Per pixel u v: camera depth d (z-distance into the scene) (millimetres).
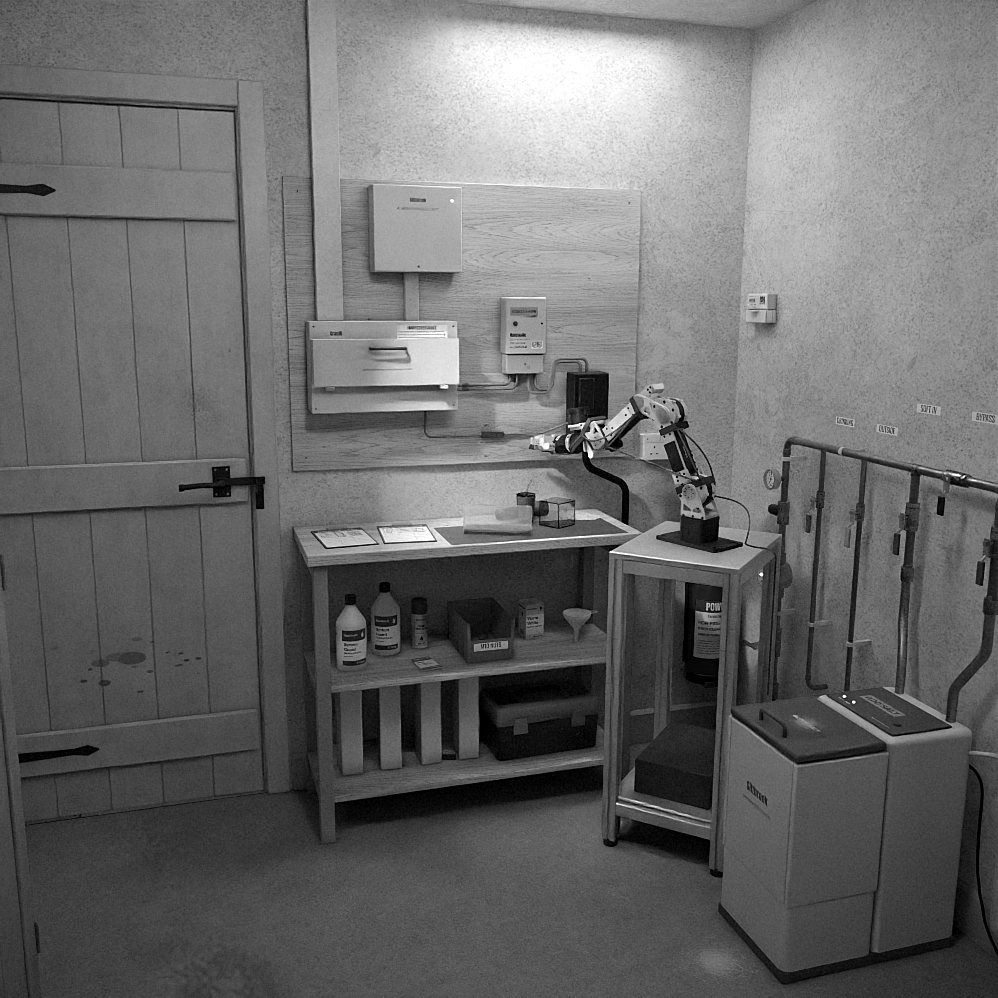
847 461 2842
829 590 2955
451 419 3101
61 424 2790
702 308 3303
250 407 2933
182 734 3033
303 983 2287
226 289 2852
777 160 3092
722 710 2625
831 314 2876
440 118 2940
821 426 2950
